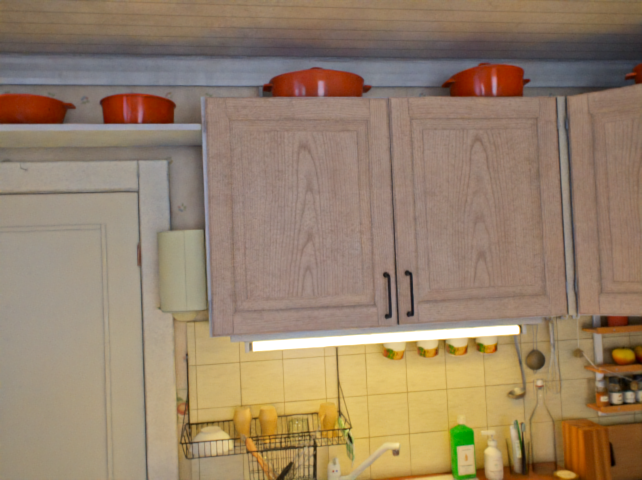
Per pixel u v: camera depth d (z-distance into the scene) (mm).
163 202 1974
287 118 1730
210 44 1866
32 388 1911
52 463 1913
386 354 2003
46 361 1921
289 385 2030
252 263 1697
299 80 1796
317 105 1743
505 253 1819
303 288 1717
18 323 1912
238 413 1908
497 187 1823
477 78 1878
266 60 2004
